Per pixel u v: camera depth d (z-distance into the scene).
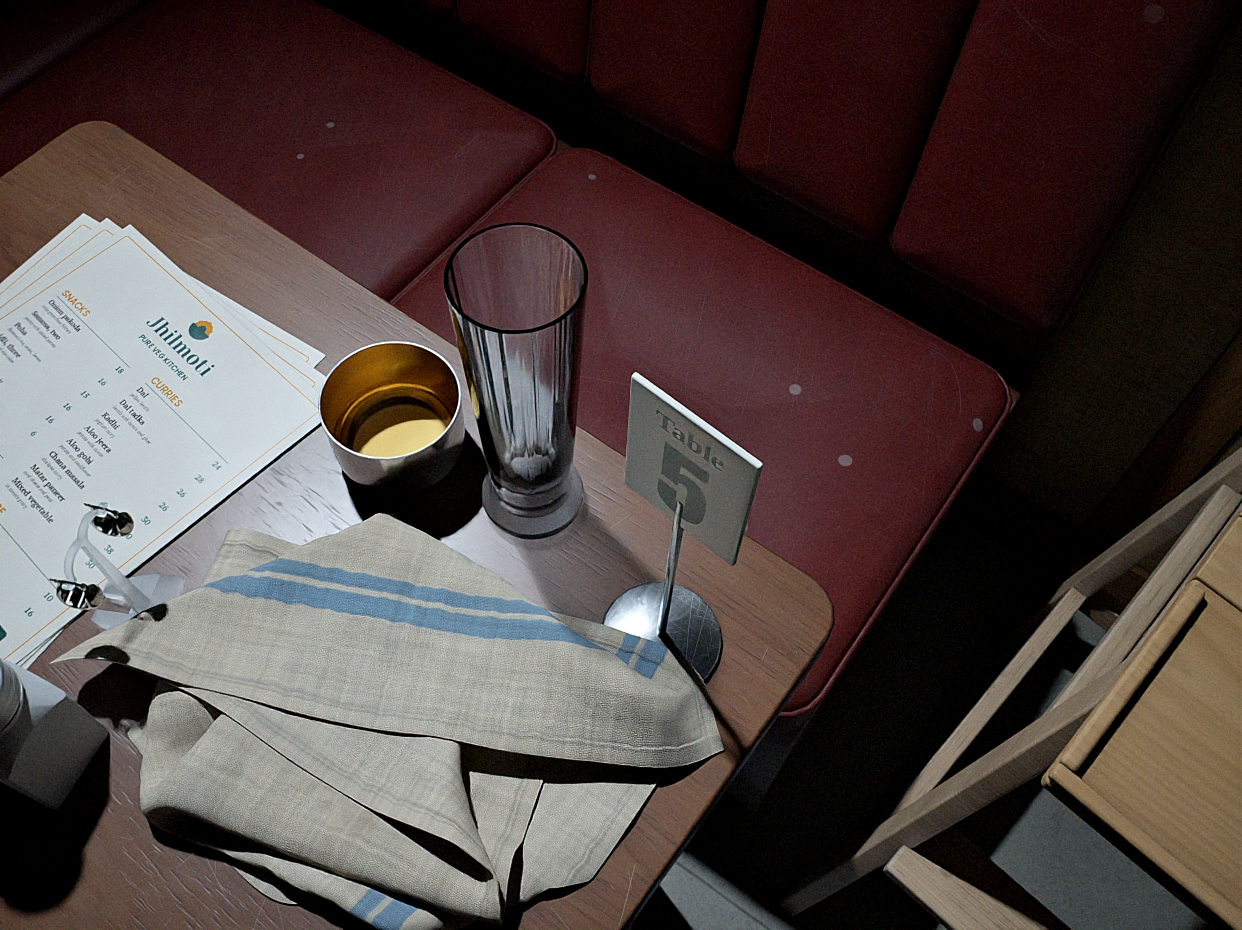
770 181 1.102
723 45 1.030
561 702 0.542
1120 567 1.114
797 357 1.049
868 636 1.120
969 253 1.010
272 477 0.629
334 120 1.195
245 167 1.157
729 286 1.086
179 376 0.659
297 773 0.529
